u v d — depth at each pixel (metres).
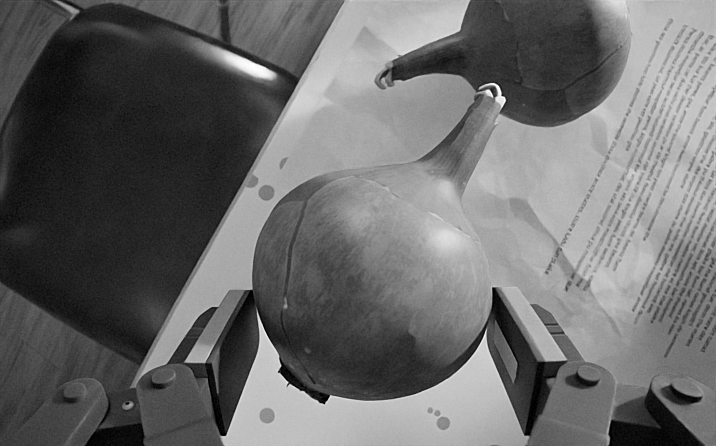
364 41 0.215
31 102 0.495
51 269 0.484
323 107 0.215
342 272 0.099
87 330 0.487
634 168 0.209
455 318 0.102
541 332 0.101
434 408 0.209
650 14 0.212
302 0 0.984
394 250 0.100
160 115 0.485
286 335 0.108
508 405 0.208
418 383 0.108
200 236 0.480
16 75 1.000
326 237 0.103
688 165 0.209
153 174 0.482
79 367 0.970
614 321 0.207
